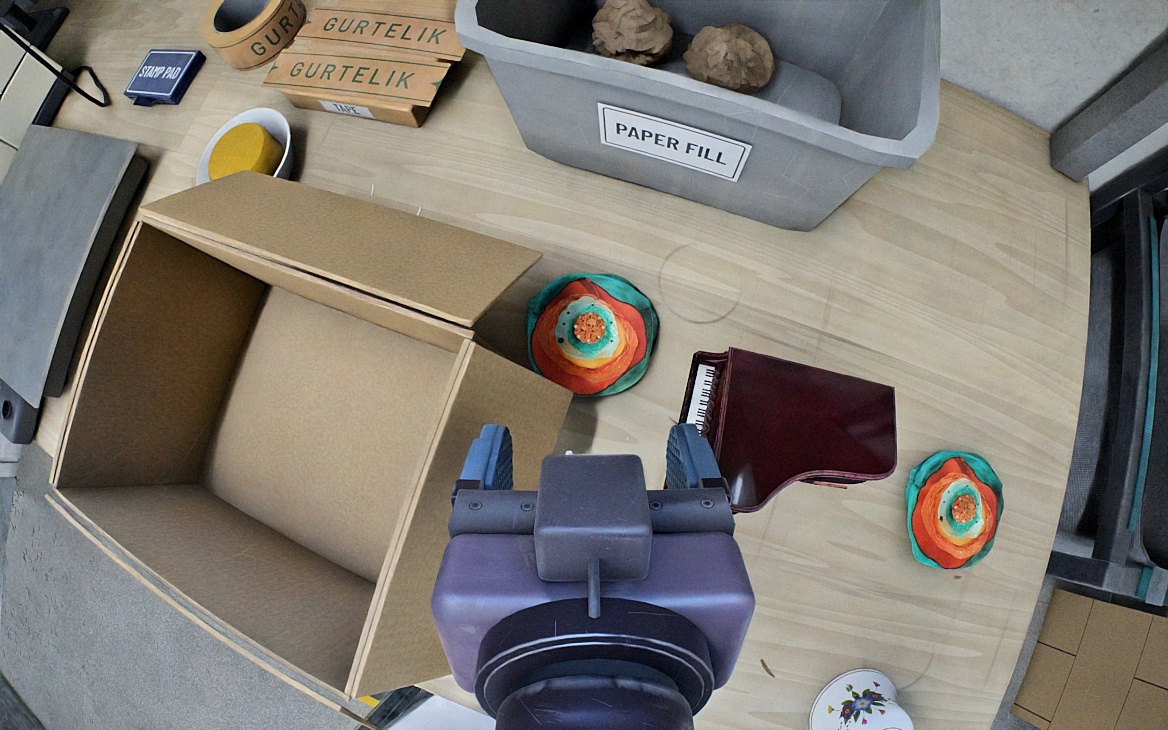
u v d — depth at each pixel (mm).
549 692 111
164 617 1245
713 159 324
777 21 375
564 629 118
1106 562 321
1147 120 278
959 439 363
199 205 276
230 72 459
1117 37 274
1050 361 367
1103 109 315
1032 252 383
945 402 368
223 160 394
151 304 293
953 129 405
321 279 249
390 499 375
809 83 411
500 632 127
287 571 317
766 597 354
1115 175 411
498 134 422
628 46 377
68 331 396
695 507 169
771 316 386
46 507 1322
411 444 381
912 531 339
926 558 335
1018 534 347
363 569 368
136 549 240
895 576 350
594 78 271
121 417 290
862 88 359
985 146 401
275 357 398
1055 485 351
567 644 118
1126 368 359
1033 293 377
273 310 405
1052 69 347
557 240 404
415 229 304
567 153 389
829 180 300
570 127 347
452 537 163
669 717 108
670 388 382
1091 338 438
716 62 369
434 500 237
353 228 289
